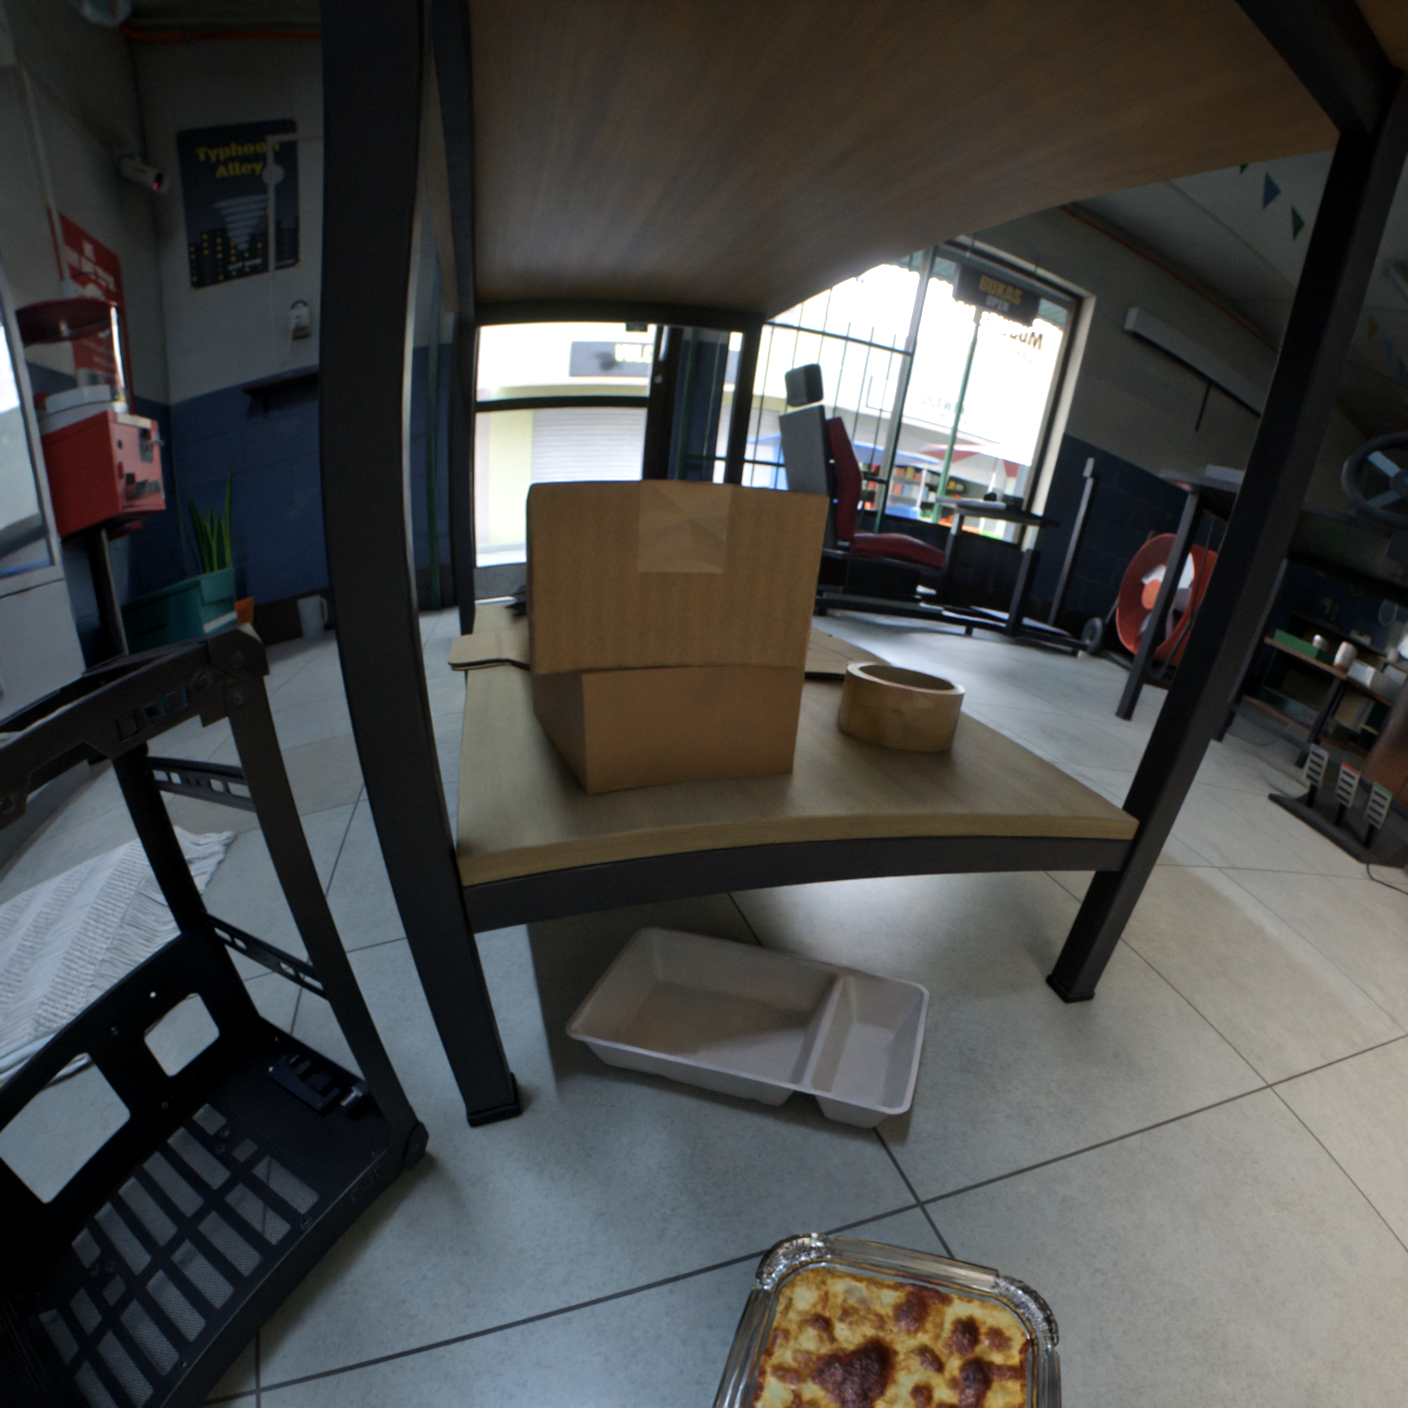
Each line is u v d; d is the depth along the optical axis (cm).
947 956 59.0
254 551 135.9
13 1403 14.9
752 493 23.1
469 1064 36.0
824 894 63.0
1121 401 196.7
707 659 29.6
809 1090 40.2
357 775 74.4
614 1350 32.3
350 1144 35.4
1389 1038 67.5
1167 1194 44.5
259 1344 28.1
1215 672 33.8
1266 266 90.8
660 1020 47.9
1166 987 62.7
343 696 104.4
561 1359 31.4
